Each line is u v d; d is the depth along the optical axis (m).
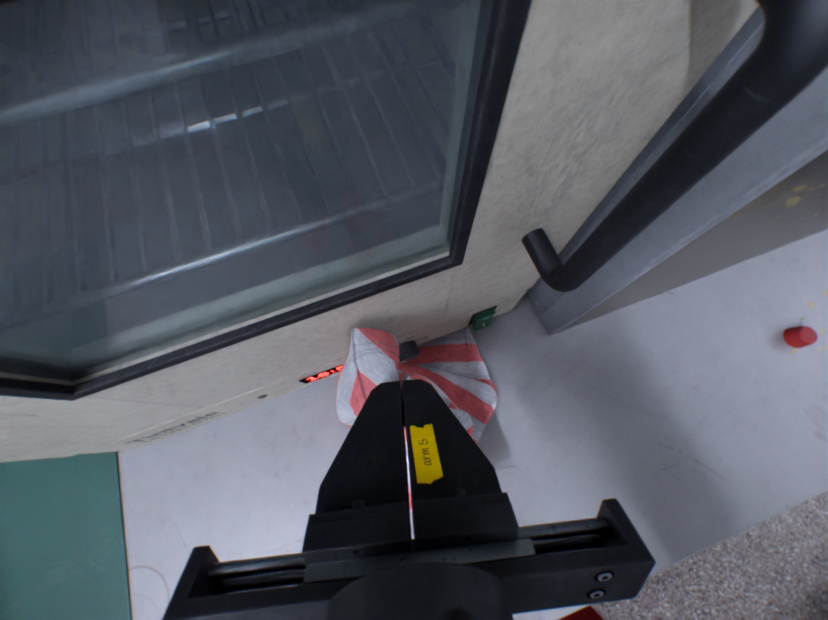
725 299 0.407
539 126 0.121
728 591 1.056
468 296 0.277
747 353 0.386
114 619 0.314
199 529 0.338
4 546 0.333
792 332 0.384
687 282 0.404
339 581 0.106
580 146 0.142
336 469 0.140
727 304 0.405
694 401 0.370
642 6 0.092
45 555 0.330
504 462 0.354
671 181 0.106
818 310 0.401
